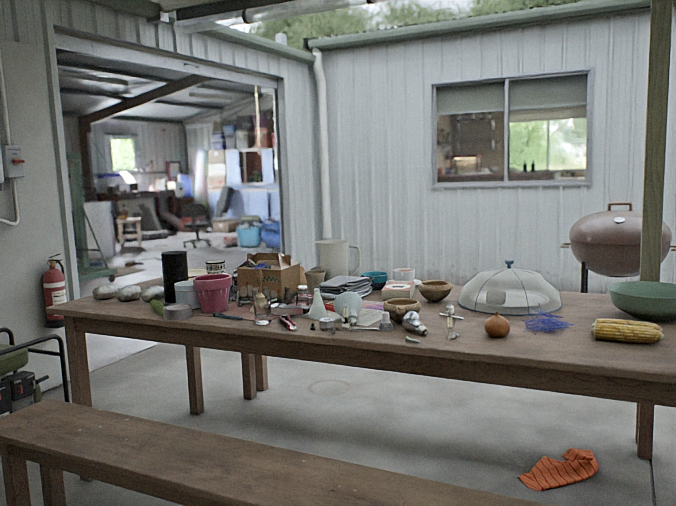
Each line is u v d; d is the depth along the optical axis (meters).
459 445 2.686
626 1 4.918
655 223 2.973
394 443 2.727
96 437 1.875
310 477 1.589
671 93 5.070
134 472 1.660
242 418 3.058
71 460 1.777
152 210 11.922
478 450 2.634
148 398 3.372
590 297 2.218
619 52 5.193
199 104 12.872
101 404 3.310
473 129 11.112
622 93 5.229
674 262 5.224
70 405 2.142
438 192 6.073
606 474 2.400
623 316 1.942
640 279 3.040
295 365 3.840
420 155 6.099
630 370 1.467
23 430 1.947
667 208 5.208
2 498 2.383
